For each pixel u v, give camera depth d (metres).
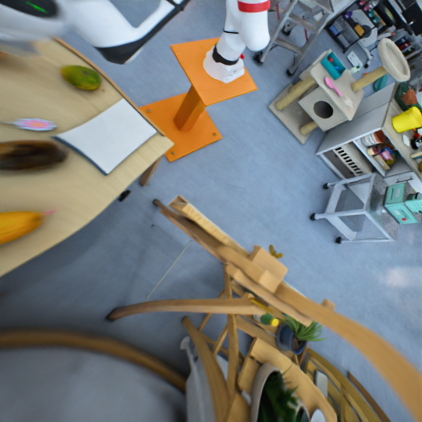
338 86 1.937
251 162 1.945
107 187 0.698
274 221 1.900
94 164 0.685
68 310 1.098
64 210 0.627
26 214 0.571
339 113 1.963
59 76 0.721
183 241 1.454
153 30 0.505
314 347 1.730
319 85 1.817
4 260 0.584
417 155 1.913
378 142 2.061
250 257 0.495
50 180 0.633
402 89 2.343
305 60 2.897
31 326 1.069
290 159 2.221
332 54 1.938
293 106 2.431
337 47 3.520
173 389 1.165
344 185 2.581
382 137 2.085
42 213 0.612
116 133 0.754
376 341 0.218
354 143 2.312
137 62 1.619
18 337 1.022
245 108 2.090
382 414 1.660
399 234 2.940
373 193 1.780
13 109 0.657
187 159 1.637
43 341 1.036
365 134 1.976
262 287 0.391
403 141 1.955
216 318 1.400
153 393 1.071
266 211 1.884
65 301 1.098
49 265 1.098
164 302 0.714
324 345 1.788
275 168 2.077
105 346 1.088
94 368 1.013
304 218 2.096
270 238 1.830
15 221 0.560
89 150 0.687
